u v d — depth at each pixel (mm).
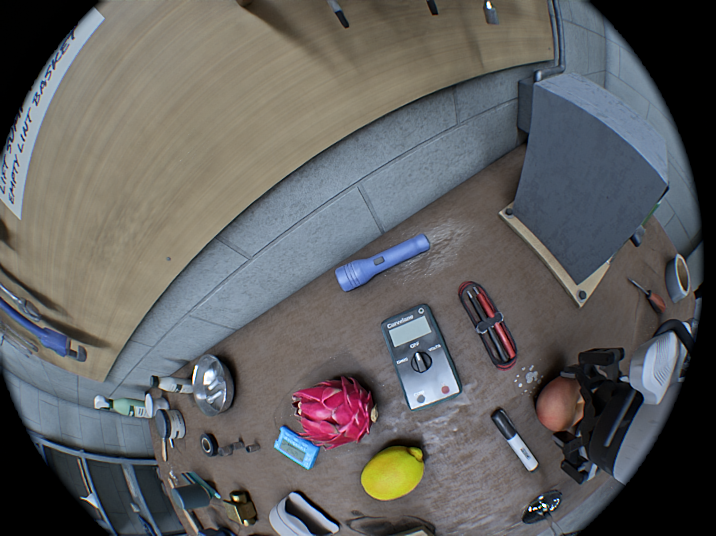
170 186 170
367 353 321
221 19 75
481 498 133
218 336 453
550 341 204
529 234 271
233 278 338
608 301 163
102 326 231
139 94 88
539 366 198
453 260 328
